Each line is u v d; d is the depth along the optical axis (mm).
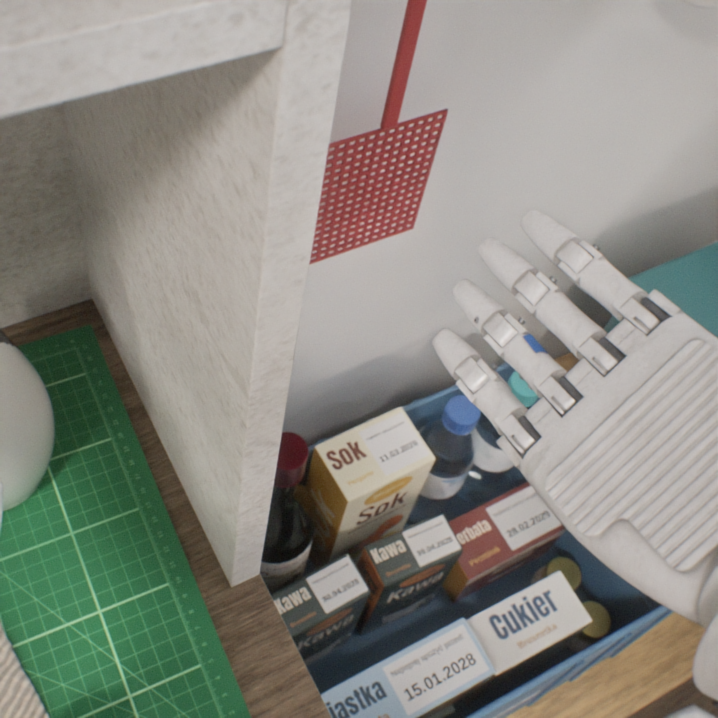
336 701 824
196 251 373
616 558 303
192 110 317
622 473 307
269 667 541
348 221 682
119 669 528
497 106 724
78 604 543
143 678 527
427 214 801
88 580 551
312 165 279
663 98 839
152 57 218
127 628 540
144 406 616
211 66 286
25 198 551
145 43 214
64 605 542
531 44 683
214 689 529
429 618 1004
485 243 410
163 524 575
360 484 849
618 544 301
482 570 964
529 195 861
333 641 924
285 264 314
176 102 329
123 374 627
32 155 528
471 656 860
